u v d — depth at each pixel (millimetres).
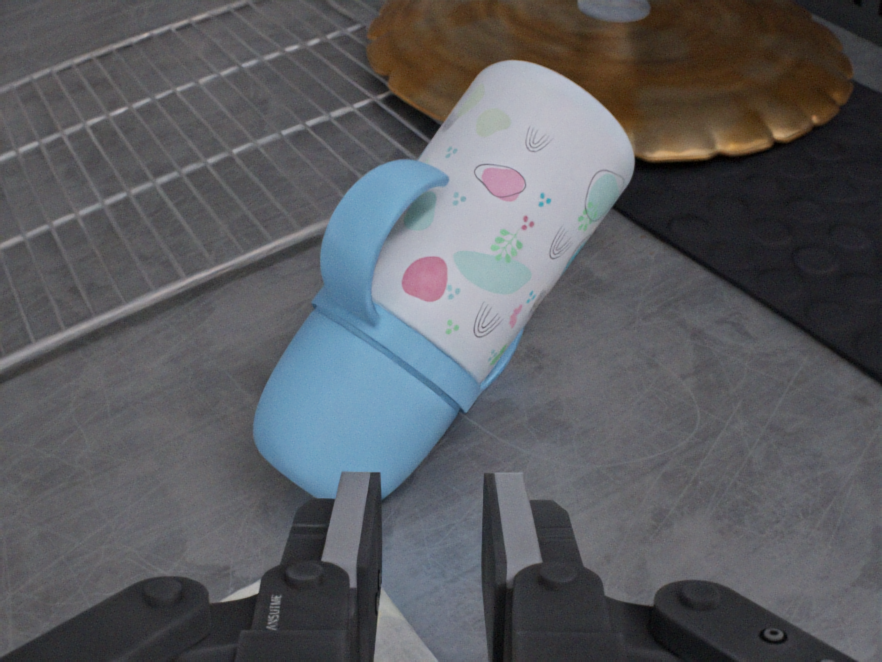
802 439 371
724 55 552
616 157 346
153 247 502
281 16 707
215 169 553
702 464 367
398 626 315
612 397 397
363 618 140
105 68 673
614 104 516
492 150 336
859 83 567
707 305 433
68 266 467
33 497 381
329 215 508
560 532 157
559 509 165
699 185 496
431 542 352
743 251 454
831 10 686
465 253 331
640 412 390
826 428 374
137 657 113
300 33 680
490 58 553
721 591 127
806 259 446
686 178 502
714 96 520
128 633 116
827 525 340
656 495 359
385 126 571
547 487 366
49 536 366
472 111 347
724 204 482
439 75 551
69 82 663
